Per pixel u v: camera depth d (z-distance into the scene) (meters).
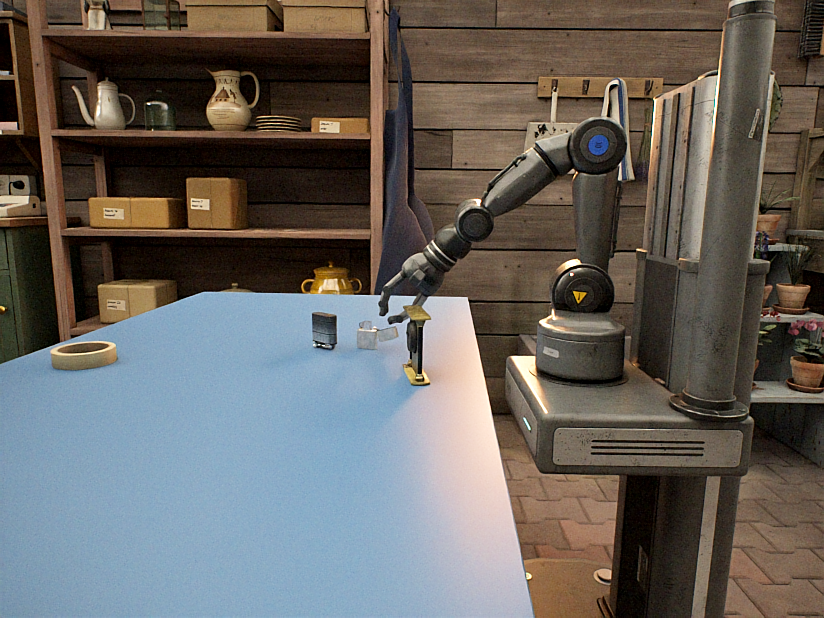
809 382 2.132
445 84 2.439
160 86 2.450
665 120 0.841
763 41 0.623
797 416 2.345
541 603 1.072
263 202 2.608
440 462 0.613
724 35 0.647
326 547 0.459
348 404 0.786
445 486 0.561
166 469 0.589
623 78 2.413
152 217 2.246
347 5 2.063
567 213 2.532
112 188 2.525
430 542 0.468
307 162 2.501
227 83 2.222
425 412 0.760
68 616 0.380
